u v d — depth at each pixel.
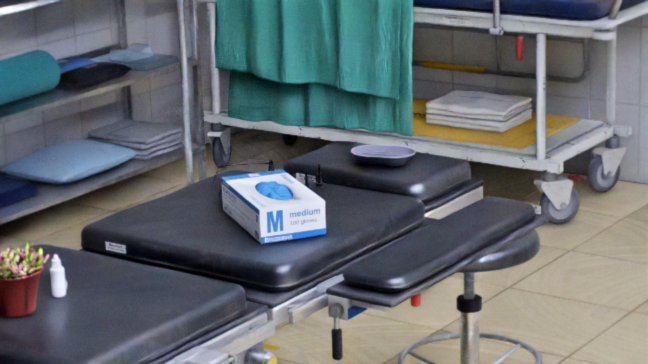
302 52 3.211
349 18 3.117
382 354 4.689
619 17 5.505
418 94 6.738
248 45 3.272
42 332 2.593
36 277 2.651
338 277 2.944
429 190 3.343
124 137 6.232
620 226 5.743
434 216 3.350
